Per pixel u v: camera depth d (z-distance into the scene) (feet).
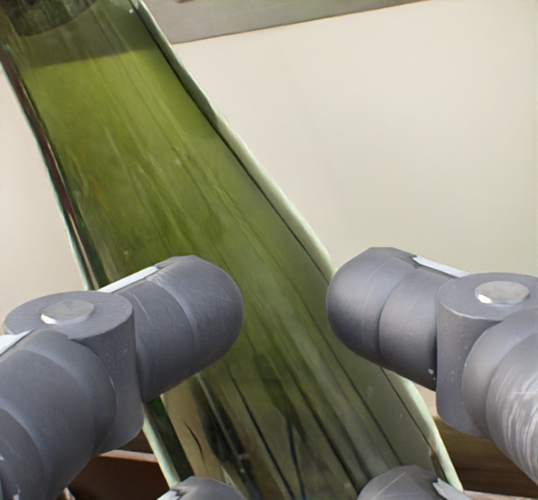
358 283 0.475
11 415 0.365
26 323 0.427
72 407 0.387
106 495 1.673
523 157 1.119
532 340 0.390
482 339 0.409
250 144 1.253
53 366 0.393
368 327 0.465
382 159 1.193
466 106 1.101
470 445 1.354
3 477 0.349
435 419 1.346
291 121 1.205
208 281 0.478
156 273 0.476
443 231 1.233
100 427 0.405
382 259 0.479
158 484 1.574
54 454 0.371
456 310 0.419
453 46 1.058
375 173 1.211
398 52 1.087
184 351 0.458
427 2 1.035
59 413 0.380
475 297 0.430
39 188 1.460
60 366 0.394
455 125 1.123
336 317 0.483
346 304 0.476
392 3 1.047
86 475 1.653
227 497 0.528
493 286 0.436
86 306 0.436
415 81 1.104
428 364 0.441
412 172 1.189
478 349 0.407
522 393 0.377
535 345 0.386
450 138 1.137
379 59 1.102
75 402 0.389
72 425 0.384
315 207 1.284
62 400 0.384
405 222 1.245
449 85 1.091
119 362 0.425
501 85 1.068
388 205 1.237
